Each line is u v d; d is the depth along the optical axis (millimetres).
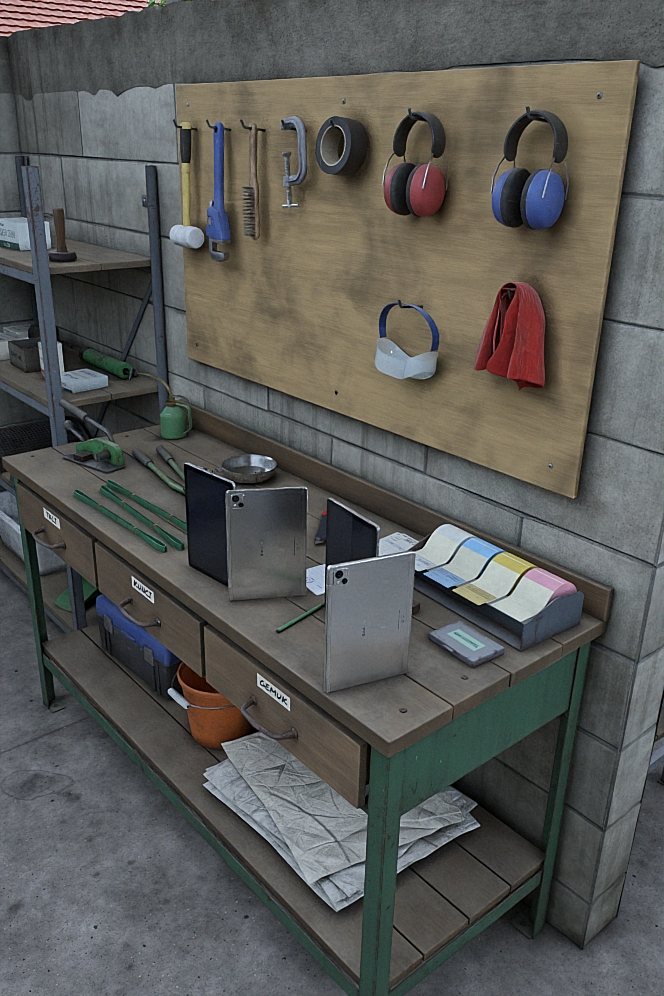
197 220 2397
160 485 2270
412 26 1704
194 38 2262
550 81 1465
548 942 1986
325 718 1465
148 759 2209
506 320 1560
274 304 2216
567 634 1623
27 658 3012
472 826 1928
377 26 1773
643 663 1677
